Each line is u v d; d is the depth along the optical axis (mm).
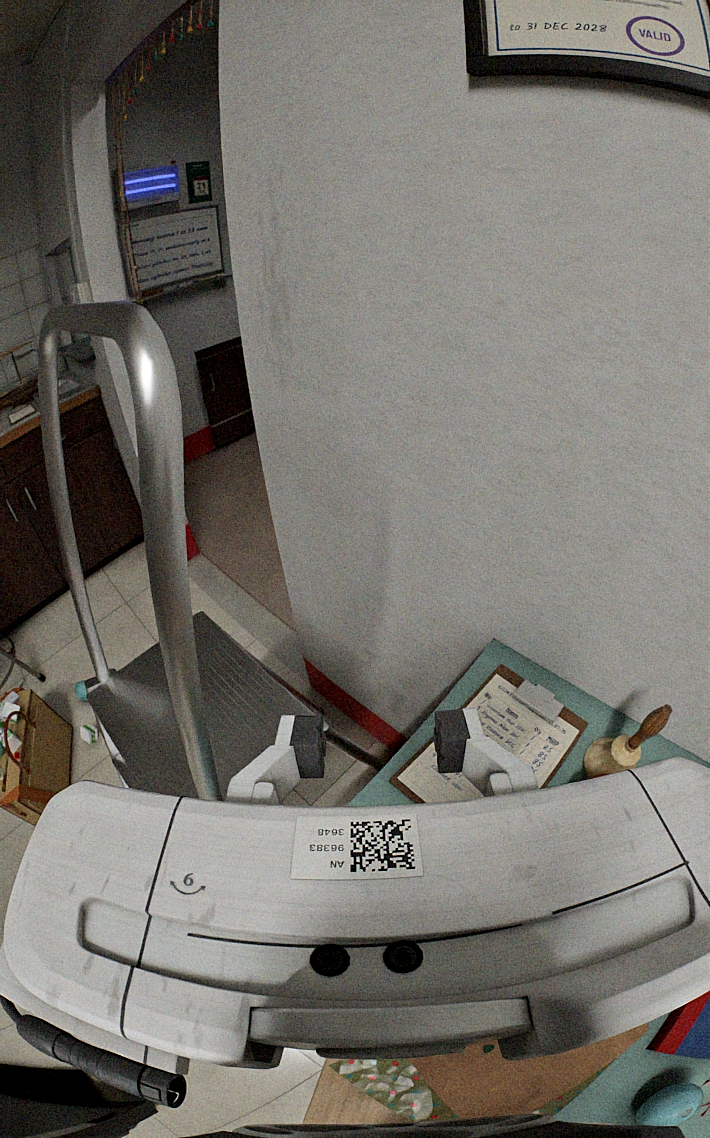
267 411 744
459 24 179
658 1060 136
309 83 307
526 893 71
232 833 90
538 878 74
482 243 344
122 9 256
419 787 478
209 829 90
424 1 168
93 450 1550
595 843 79
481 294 380
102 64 469
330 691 1332
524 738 518
